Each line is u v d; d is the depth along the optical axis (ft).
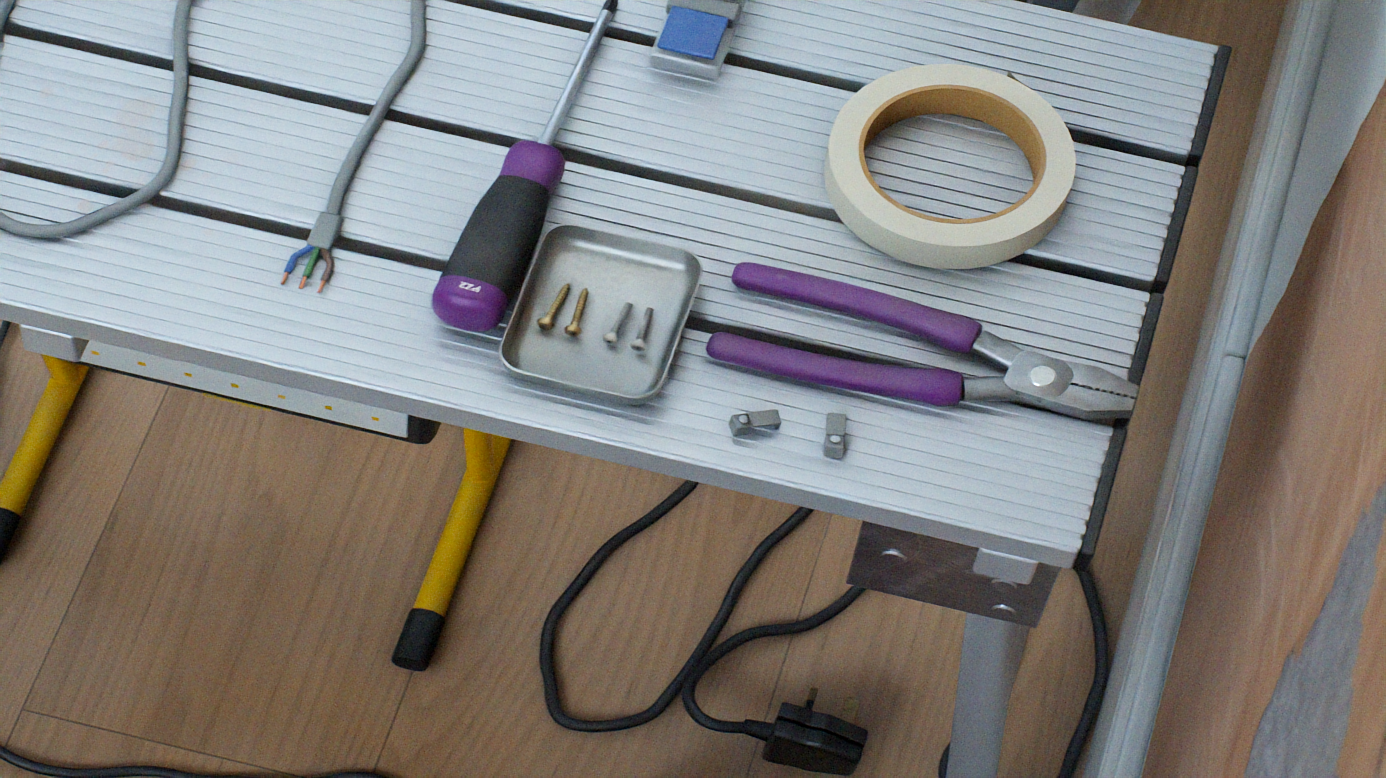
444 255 5.100
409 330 5.023
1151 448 6.825
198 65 5.265
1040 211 5.102
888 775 6.415
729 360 4.999
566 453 6.745
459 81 5.270
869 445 4.967
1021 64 5.347
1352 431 4.398
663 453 4.941
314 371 4.981
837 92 5.294
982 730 5.640
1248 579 5.134
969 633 5.332
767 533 6.674
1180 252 7.078
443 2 5.344
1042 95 5.317
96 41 5.276
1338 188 5.615
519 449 6.744
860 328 5.068
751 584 6.613
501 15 5.337
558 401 4.977
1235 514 5.667
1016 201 5.204
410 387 4.972
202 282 5.047
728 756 6.418
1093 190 5.223
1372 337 4.495
